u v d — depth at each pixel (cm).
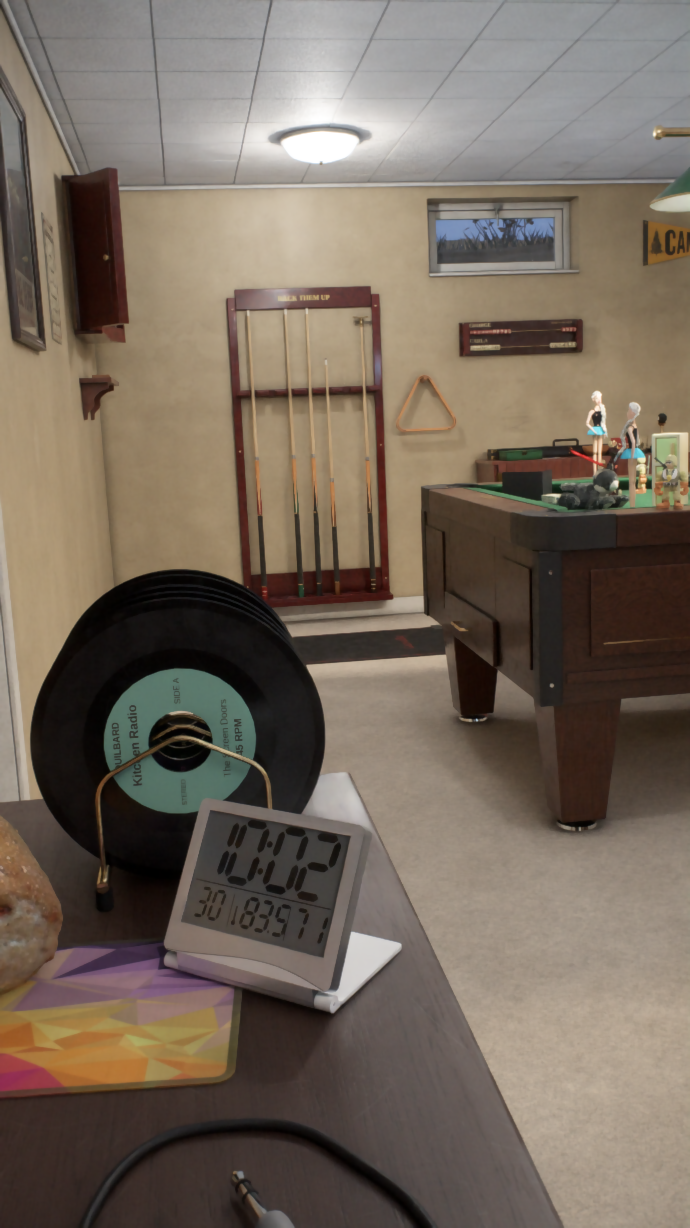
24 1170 41.9
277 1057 48.6
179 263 539.7
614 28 337.3
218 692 65.1
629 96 412.6
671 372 585.5
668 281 576.9
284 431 561.0
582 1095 170.4
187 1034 50.5
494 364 570.9
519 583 269.0
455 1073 46.9
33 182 339.6
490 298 564.8
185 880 57.1
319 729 66.4
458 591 335.1
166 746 70.3
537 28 334.2
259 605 74.7
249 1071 47.7
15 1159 42.6
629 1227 142.7
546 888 244.1
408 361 564.2
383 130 447.0
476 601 314.3
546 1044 184.4
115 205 413.9
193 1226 38.6
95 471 495.5
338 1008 52.4
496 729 366.8
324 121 430.2
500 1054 182.1
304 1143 42.8
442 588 353.4
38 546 296.5
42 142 371.8
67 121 413.9
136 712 64.6
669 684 263.7
